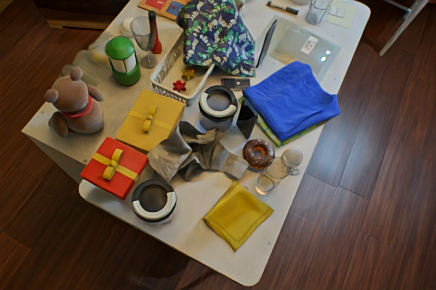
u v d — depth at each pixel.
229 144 0.968
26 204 1.635
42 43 2.027
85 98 0.855
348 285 1.529
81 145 0.999
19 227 1.591
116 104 1.059
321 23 1.165
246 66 1.073
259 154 0.958
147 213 0.772
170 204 0.781
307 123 0.968
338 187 1.715
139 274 1.523
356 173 1.749
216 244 0.857
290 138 0.975
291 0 1.201
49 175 1.697
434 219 1.663
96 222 1.610
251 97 0.992
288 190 0.919
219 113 0.881
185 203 0.897
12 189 1.663
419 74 2.016
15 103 1.857
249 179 0.929
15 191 1.660
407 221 1.655
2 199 1.642
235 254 0.848
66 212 1.626
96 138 1.010
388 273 1.555
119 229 1.600
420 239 1.622
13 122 1.810
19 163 1.718
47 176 1.695
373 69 2.021
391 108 1.915
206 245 0.855
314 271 1.549
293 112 0.998
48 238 1.575
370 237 1.619
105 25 2.019
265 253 0.851
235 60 1.052
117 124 1.031
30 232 1.583
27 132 1.011
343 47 1.125
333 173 1.745
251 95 0.995
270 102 0.979
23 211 1.621
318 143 1.812
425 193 1.716
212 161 0.901
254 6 1.187
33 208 1.629
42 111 1.041
